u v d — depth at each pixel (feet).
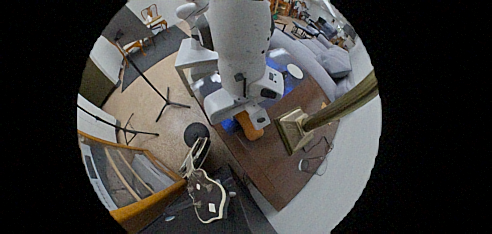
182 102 3.292
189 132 2.852
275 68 1.466
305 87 1.390
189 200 0.978
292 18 9.455
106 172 0.547
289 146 1.028
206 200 0.437
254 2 0.183
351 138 0.752
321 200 0.537
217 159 2.764
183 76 2.359
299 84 1.398
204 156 1.813
